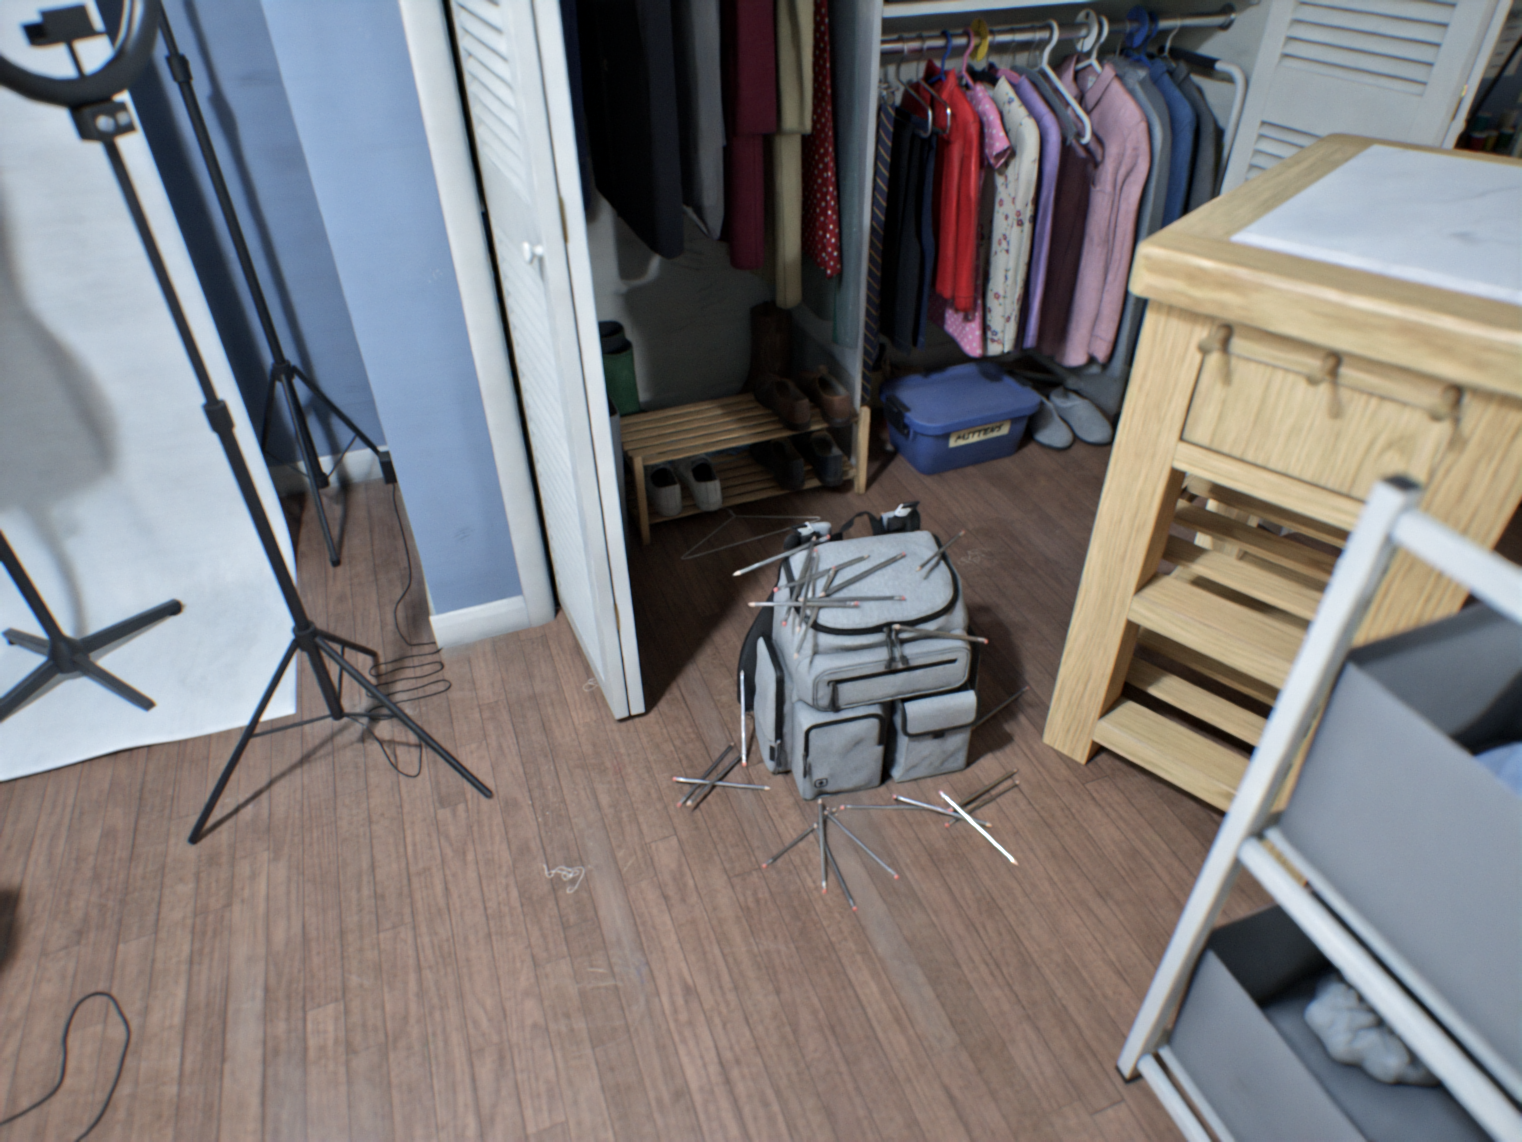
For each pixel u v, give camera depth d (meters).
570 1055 1.425
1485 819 0.800
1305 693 0.906
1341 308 1.154
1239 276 1.216
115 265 1.986
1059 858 1.684
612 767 1.859
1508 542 2.395
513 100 1.310
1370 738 0.889
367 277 1.651
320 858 1.703
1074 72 2.508
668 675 2.058
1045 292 2.769
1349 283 1.171
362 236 1.611
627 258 2.613
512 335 1.811
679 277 2.697
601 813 1.773
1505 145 2.286
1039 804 1.777
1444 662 0.988
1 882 1.672
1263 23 2.380
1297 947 1.338
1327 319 1.170
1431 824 0.852
